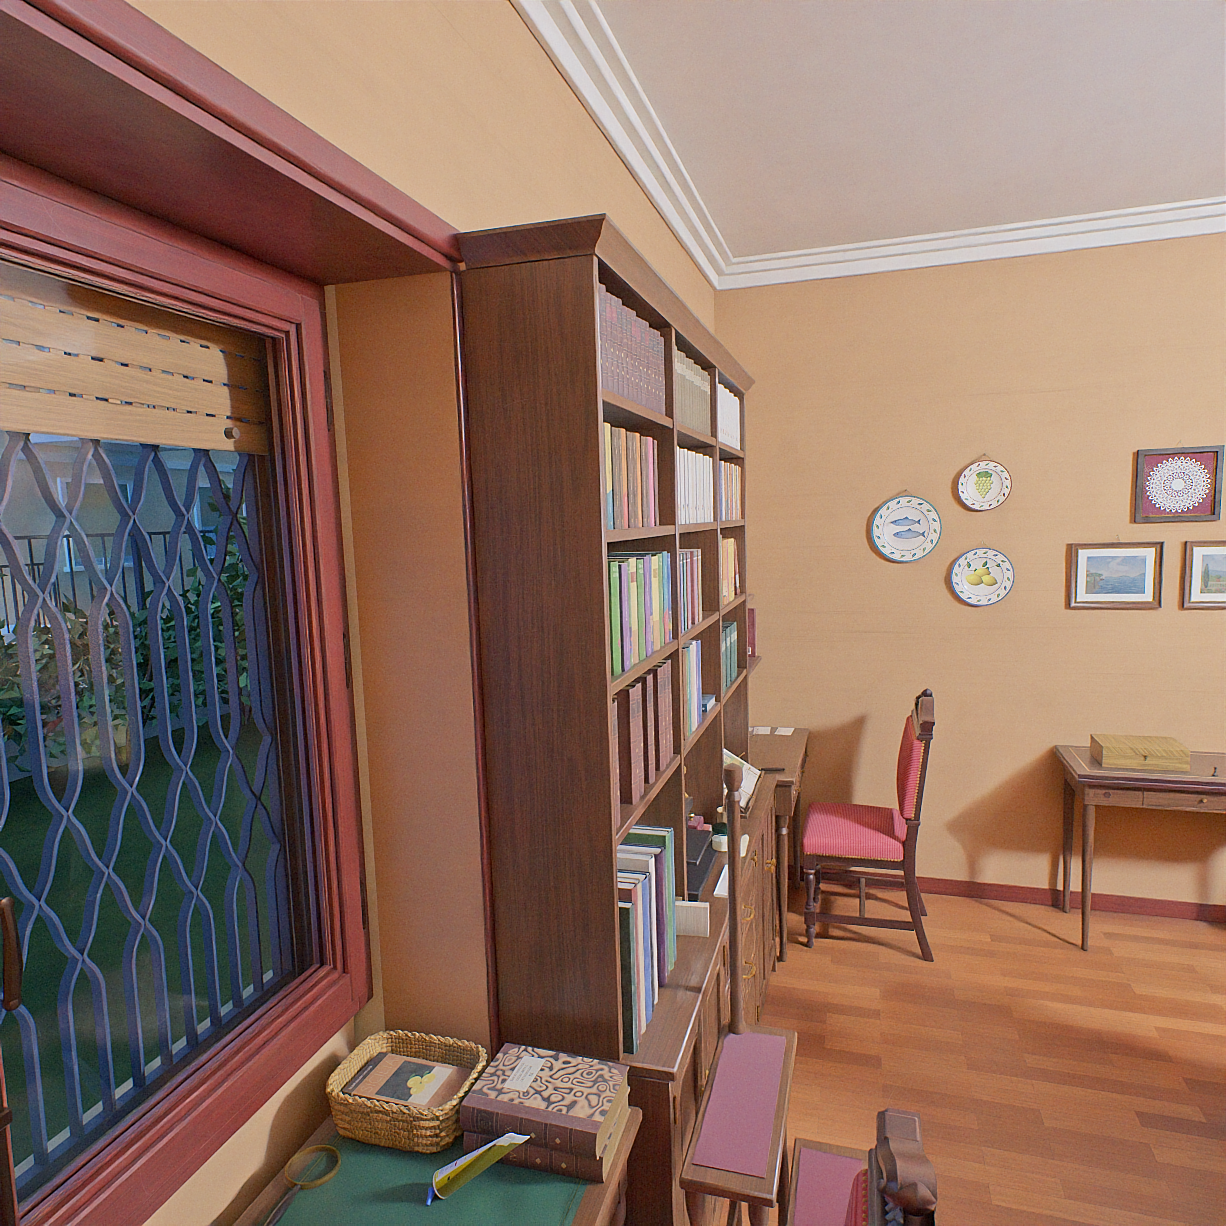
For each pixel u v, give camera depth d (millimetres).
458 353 1474
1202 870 3643
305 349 1457
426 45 1386
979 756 3840
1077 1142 2423
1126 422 3515
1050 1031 2924
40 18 741
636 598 1740
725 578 2802
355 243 1305
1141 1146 2405
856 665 3944
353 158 1157
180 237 1214
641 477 1768
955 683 3830
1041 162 2857
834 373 3813
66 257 1045
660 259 2922
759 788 3098
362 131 1212
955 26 2035
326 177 1104
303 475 1473
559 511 1477
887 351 3739
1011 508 3676
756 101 2360
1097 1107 2559
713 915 2133
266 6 1023
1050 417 3591
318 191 1103
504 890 1602
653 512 1872
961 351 3656
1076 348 3533
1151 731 3631
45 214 1003
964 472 3690
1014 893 3861
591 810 1531
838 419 3832
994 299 3596
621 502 1625
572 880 1559
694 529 2249
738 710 3247
